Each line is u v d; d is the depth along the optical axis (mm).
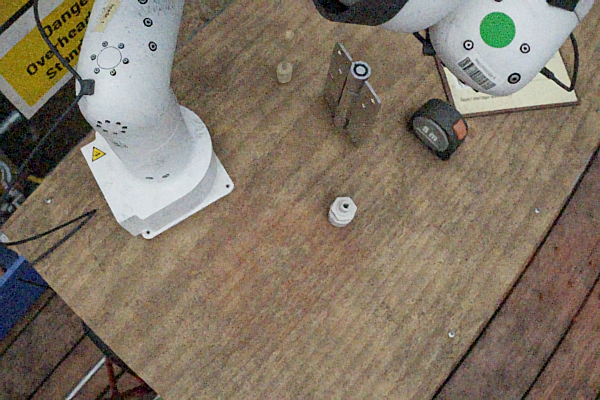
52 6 520
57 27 552
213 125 670
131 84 381
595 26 768
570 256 1490
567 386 1379
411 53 720
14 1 466
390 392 593
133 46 384
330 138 675
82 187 635
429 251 643
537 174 683
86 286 602
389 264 635
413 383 597
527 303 1442
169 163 522
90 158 568
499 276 640
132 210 556
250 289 616
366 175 665
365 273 630
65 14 548
